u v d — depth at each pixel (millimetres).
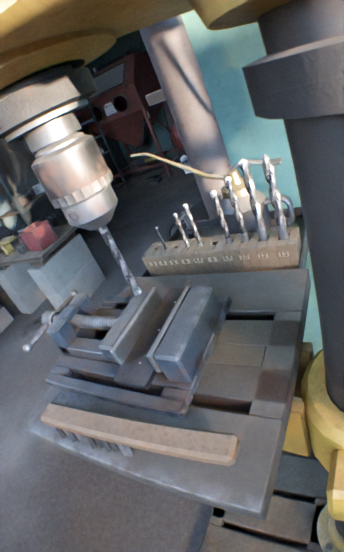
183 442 220
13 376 1652
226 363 313
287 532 650
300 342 317
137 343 337
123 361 319
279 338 314
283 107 125
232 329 349
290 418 278
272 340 315
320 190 152
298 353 306
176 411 273
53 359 1658
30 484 1047
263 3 102
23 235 1740
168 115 3833
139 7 150
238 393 279
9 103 179
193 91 505
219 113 604
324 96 109
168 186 3496
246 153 636
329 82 104
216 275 445
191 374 290
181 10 193
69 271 1941
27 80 183
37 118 194
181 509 831
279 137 590
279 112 129
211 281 438
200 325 311
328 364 244
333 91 105
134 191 3842
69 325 388
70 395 350
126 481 961
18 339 1963
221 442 210
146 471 245
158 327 346
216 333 342
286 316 335
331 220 157
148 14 177
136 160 4385
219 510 751
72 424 267
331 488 224
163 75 497
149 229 2663
